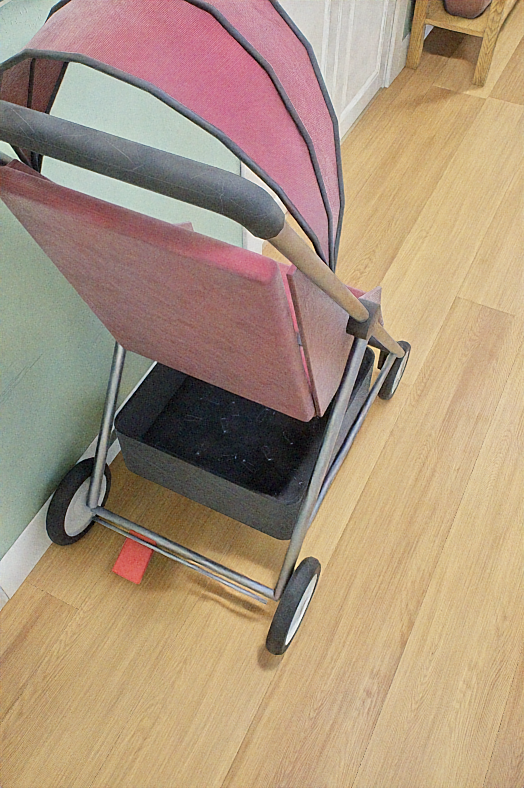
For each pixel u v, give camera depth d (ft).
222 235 5.583
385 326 5.941
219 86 2.055
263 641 4.376
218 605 4.511
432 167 7.250
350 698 4.179
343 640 4.381
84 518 4.716
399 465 5.133
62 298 3.944
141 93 3.917
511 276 6.304
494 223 6.732
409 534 4.809
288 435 4.749
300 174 2.246
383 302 6.107
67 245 2.795
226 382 3.608
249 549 4.740
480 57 7.930
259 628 4.424
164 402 4.845
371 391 4.681
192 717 4.114
